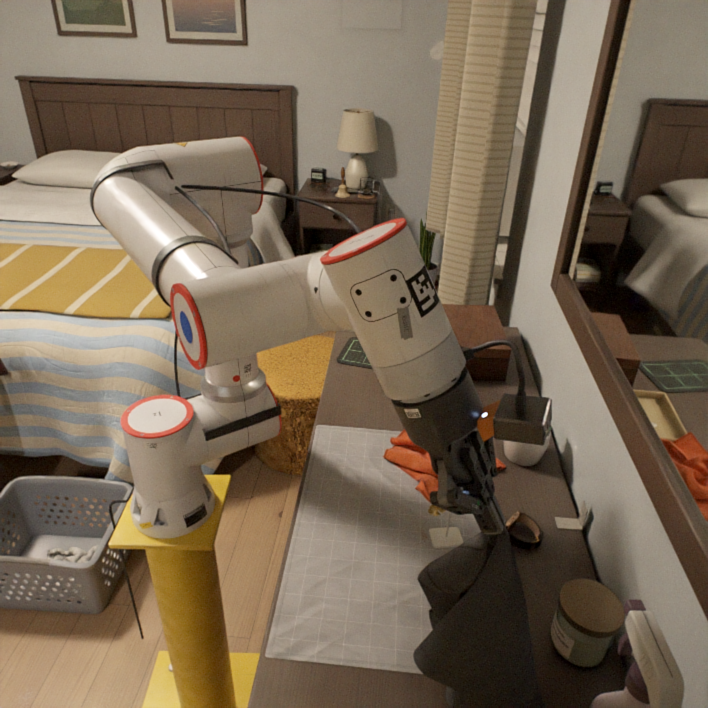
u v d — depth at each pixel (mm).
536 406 512
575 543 961
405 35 3252
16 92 3602
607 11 1065
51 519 1958
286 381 2154
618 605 766
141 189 734
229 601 1793
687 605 658
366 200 3311
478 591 616
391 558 927
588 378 1034
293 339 565
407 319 484
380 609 849
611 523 888
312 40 3308
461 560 609
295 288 543
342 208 3359
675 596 685
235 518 2077
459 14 2464
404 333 487
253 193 879
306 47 3328
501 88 1451
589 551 973
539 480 1085
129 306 2008
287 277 544
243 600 1797
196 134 3578
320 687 753
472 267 1679
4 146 3779
